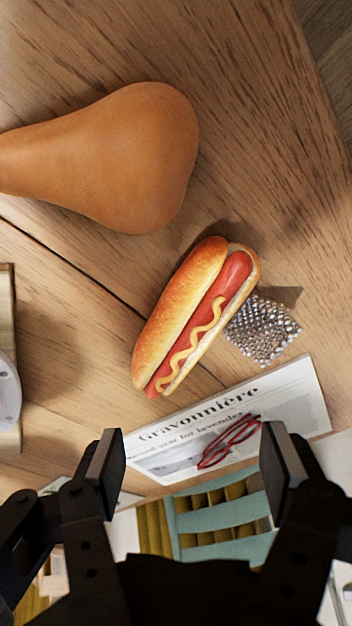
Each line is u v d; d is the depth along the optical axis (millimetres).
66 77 133
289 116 137
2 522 105
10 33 119
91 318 276
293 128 141
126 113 113
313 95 129
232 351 296
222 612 61
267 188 169
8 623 87
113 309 265
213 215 188
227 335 269
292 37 113
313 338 270
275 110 136
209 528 889
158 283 239
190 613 63
